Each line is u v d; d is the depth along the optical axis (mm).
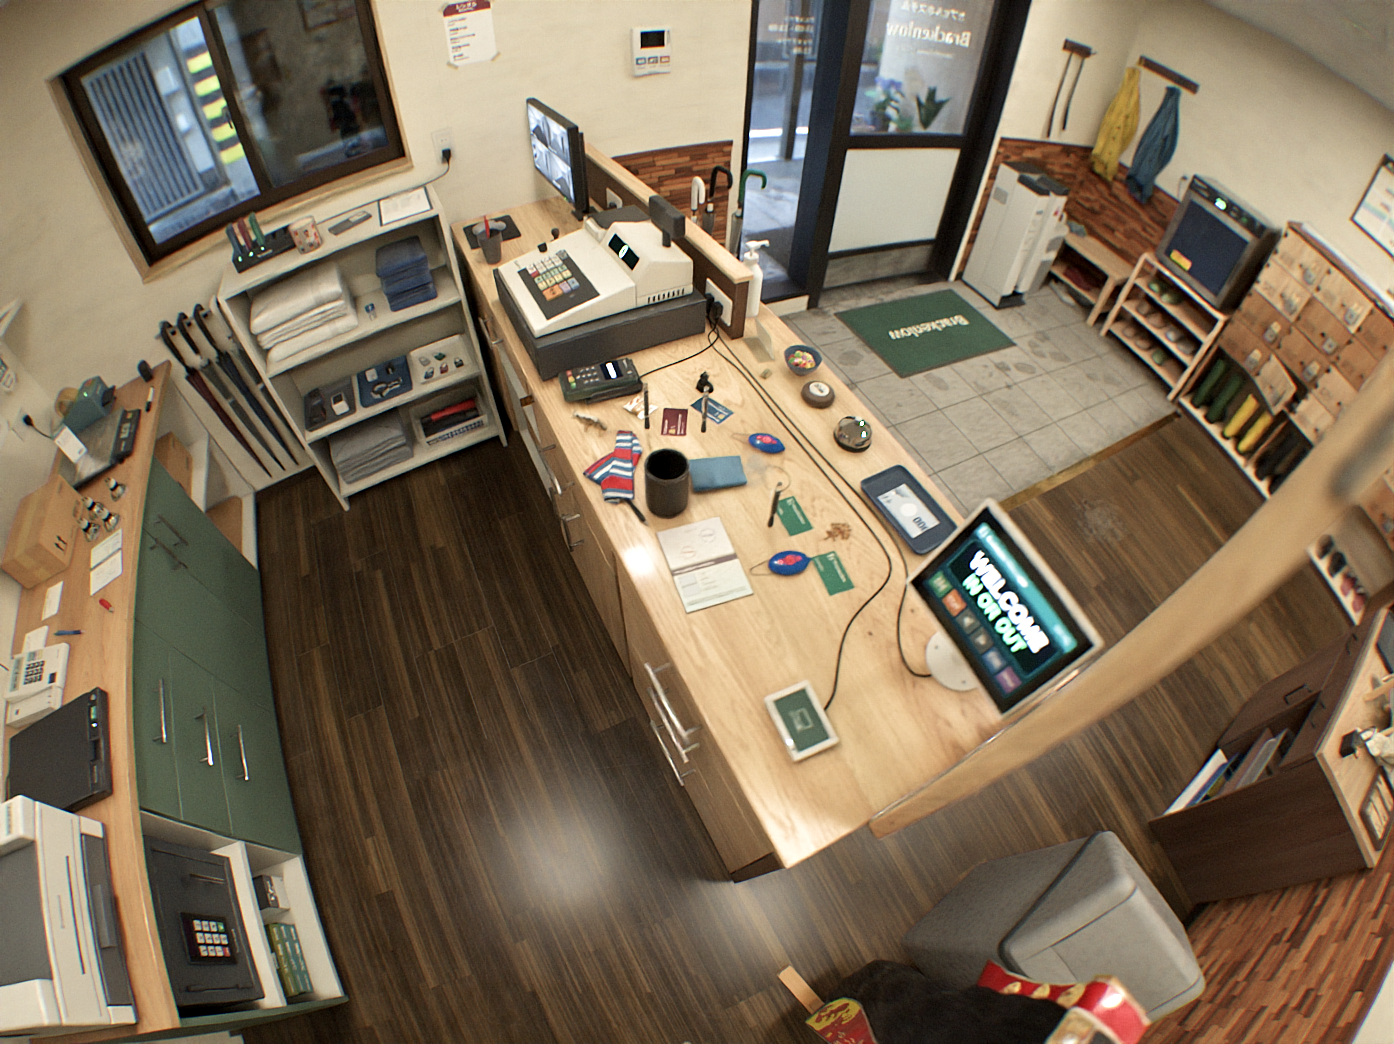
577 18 1364
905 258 3048
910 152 2430
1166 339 2619
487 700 1867
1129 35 1859
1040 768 1719
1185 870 1431
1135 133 2255
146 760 969
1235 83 1522
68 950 556
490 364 2314
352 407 1987
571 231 1715
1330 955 652
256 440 2075
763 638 994
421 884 1558
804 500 1143
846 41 1707
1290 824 1012
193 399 1775
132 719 958
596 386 1247
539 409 1403
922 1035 732
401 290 1689
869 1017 962
